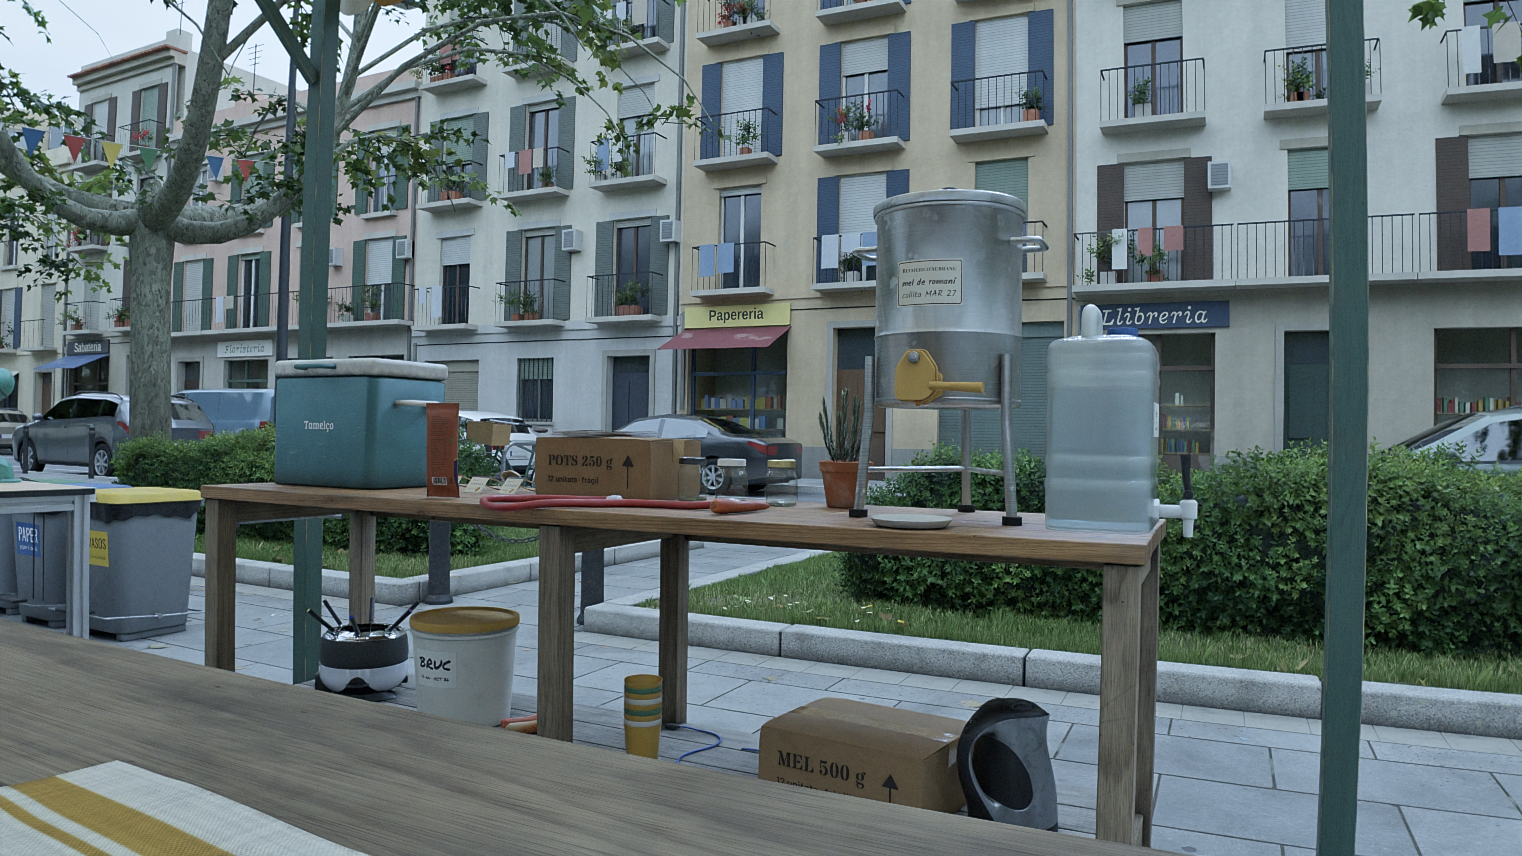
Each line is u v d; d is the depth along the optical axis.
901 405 1.674
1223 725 3.149
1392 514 3.715
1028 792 1.549
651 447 2.013
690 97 13.424
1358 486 1.678
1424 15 6.742
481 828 0.297
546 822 0.303
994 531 1.505
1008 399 1.631
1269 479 4.130
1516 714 2.955
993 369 1.640
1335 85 1.702
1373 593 3.724
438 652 2.072
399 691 2.396
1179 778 2.649
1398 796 2.487
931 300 1.638
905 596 4.711
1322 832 1.688
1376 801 2.454
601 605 4.575
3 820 0.269
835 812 0.317
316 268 2.861
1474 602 3.639
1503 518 3.648
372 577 2.647
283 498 2.112
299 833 0.269
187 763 0.343
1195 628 4.186
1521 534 3.626
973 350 1.629
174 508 4.168
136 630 4.043
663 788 0.336
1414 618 3.699
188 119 8.370
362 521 2.615
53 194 8.833
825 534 1.550
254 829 0.269
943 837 0.297
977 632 4.050
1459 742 2.932
